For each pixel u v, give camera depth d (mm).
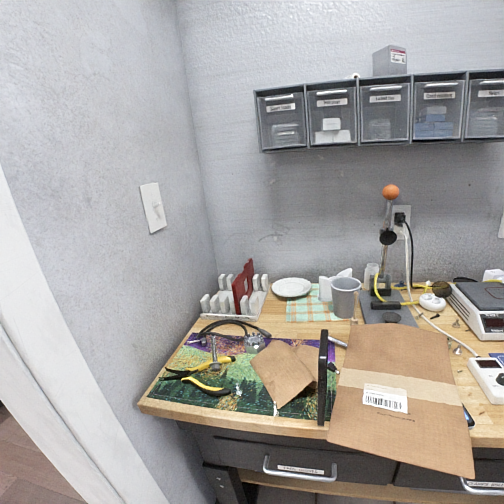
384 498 631
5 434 1223
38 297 311
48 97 331
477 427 364
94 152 419
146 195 558
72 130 374
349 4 586
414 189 737
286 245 885
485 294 605
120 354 473
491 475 416
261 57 676
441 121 556
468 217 734
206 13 652
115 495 422
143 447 512
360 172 750
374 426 387
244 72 699
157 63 585
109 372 442
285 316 736
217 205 875
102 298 439
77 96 378
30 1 293
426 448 346
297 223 848
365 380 472
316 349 570
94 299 421
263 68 687
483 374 430
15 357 289
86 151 403
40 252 329
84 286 402
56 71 339
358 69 644
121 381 470
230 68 701
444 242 777
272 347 568
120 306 482
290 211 837
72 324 375
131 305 513
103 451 392
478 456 405
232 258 942
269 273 938
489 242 748
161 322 614
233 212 874
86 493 453
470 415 377
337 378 504
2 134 277
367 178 753
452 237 766
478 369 443
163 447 582
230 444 514
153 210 584
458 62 589
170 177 663
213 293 930
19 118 295
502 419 368
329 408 437
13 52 280
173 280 675
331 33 621
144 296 556
